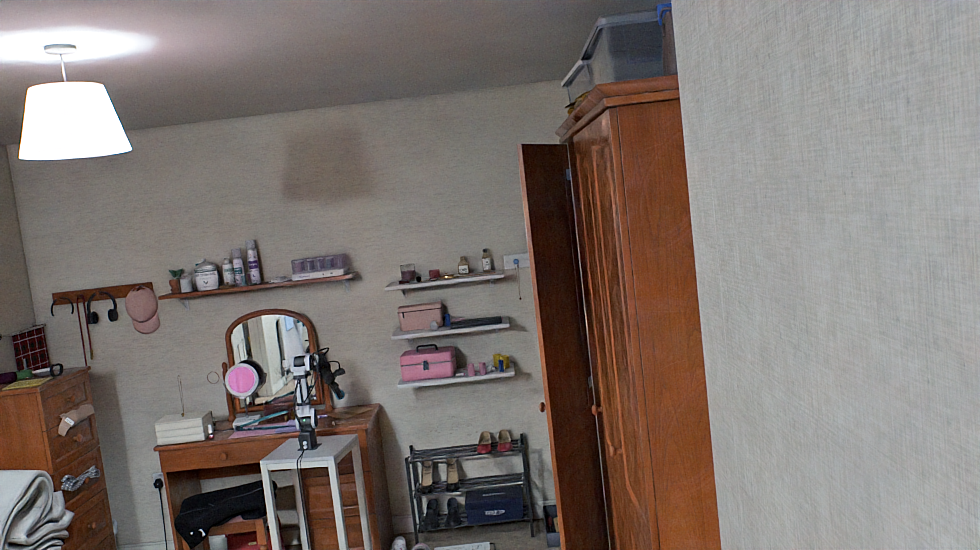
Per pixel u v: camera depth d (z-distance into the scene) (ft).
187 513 13.758
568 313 10.792
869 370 1.719
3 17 6.927
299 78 11.692
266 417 14.505
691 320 6.543
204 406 15.735
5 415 12.891
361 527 14.378
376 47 10.079
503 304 15.478
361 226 15.373
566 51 12.018
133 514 15.955
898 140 1.484
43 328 15.471
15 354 14.531
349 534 14.379
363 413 14.934
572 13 9.408
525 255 15.326
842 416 1.894
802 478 2.225
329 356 15.613
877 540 1.776
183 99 12.376
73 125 7.869
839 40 1.684
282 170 15.293
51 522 12.667
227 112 14.362
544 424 15.685
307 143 15.241
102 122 8.054
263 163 15.285
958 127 1.288
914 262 1.476
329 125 15.204
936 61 1.329
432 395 15.659
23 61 8.642
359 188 15.307
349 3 7.790
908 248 1.492
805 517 2.237
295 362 13.314
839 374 1.883
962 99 1.268
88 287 15.546
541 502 15.799
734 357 2.789
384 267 15.440
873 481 1.762
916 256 1.466
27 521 11.924
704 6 2.670
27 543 11.706
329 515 14.347
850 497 1.901
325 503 14.338
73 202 15.398
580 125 8.234
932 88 1.351
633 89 6.302
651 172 6.438
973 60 1.228
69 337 15.641
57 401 13.326
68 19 7.221
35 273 15.534
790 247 2.114
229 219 15.392
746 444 2.761
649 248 6.494
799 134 1.963
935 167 1.369
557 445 10.153
